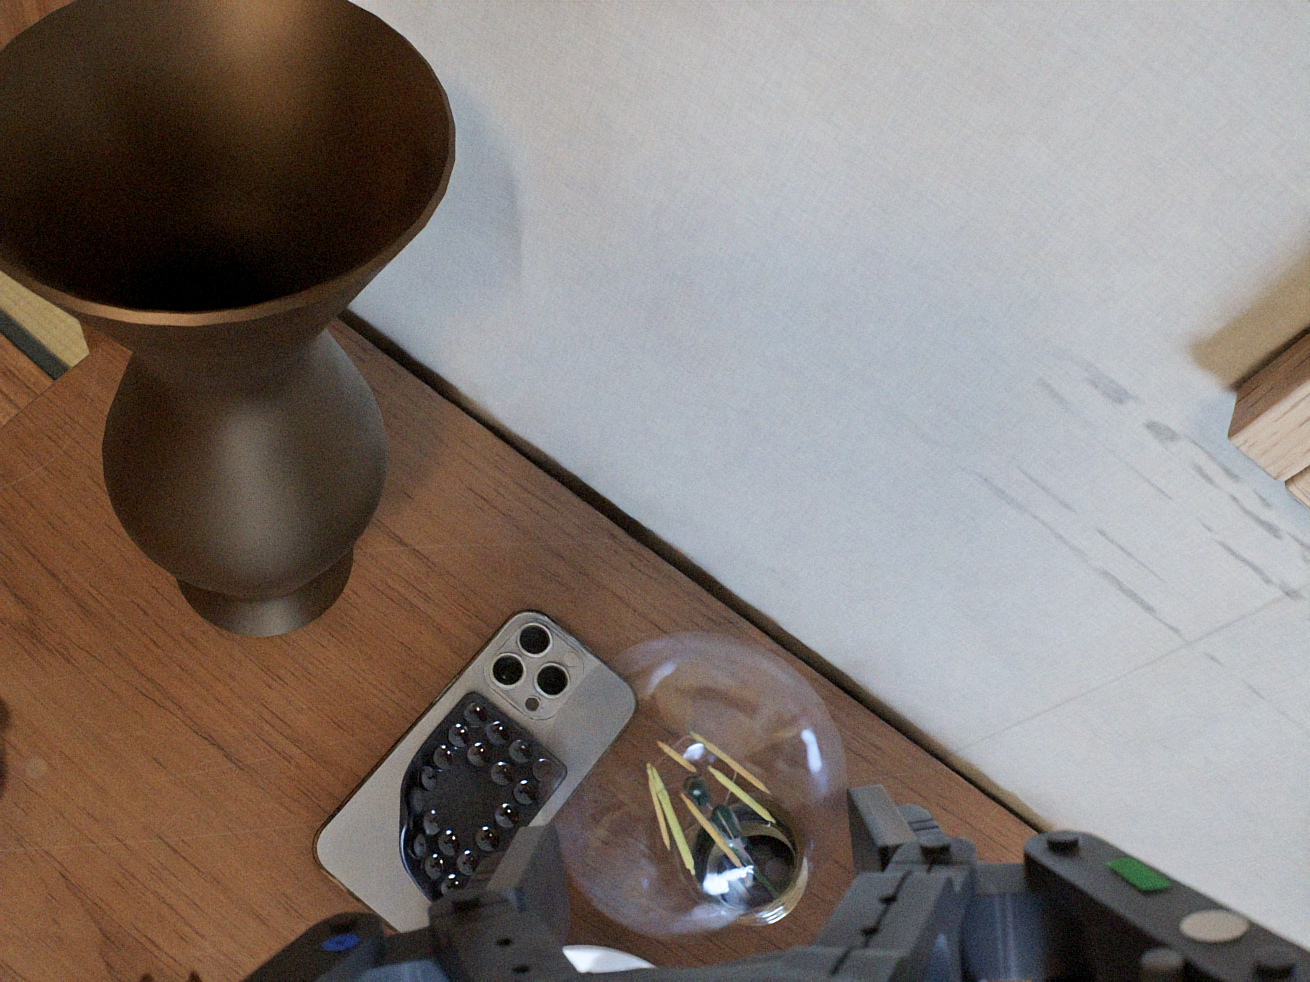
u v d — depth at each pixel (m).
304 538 0.332
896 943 0.105
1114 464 0.314
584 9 0.301
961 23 0.241
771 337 0.362
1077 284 0.277
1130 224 0.254
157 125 0.258
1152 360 0.279
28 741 0.370
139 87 0.249
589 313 0.409
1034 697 0.426
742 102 0.296
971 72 0.249
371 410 0.352
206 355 0.225
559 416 0.476
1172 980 0.097
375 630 0.436
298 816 0.391
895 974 0.096
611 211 0.360
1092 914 0.118
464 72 0.349
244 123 0.269
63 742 0.375
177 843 0.372
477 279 0.434
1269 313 0.247
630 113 0.323
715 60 0.290
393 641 0.437
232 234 0.290
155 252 0.276
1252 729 0.361
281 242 0.291
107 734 0.382
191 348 0.217
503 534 0.476
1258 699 0.348
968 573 0.393
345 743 0.410
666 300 0.378
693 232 0.346
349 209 0.271
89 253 0.248
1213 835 0.423
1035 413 0.318
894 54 0.258
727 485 0.442
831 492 0.405
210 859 0.373
